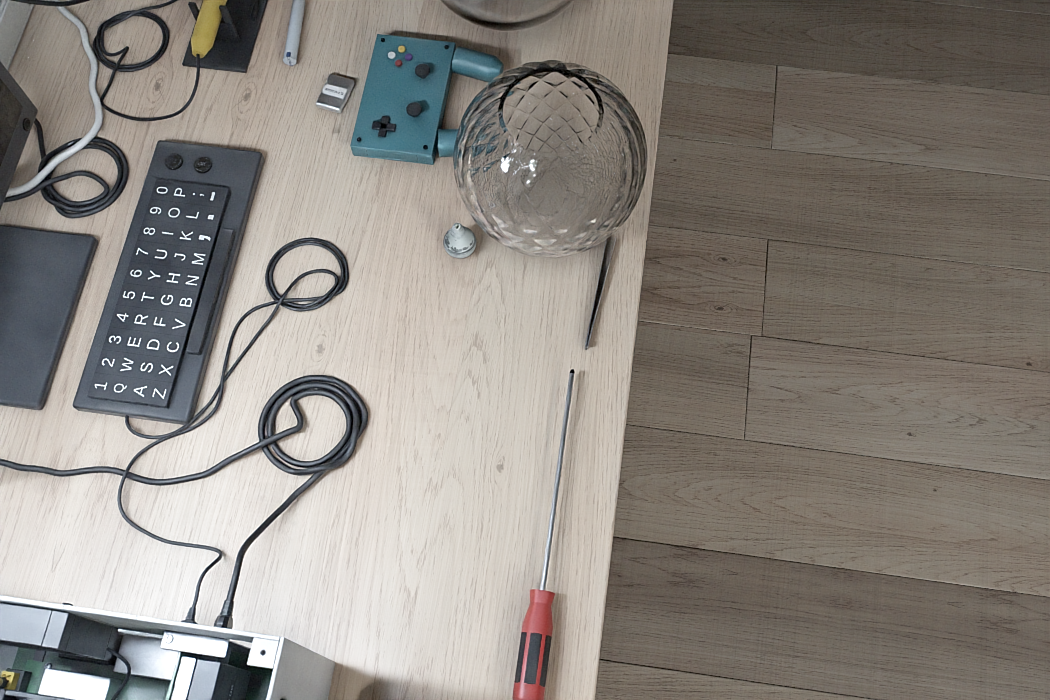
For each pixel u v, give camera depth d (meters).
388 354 0.968
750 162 1.901
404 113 1.046
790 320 1.782
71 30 1.112
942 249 1.831
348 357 0.967
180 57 1.097
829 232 1.845
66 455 0.934
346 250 1.009
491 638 0.871
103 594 0.888
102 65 1.094
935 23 2.015
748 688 1.558
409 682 0.858
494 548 0.899
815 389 1.735
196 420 0.946
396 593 0.886
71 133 1.063
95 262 1.007
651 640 1.585
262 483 0.923
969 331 1.771
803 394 1.732
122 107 1.074
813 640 1.583
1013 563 1.624
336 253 1.005
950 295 1.797
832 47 1.996
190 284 0.974
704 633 1.588
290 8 1.120
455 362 0.965
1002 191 1.873
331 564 0.895
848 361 1.753
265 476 0.925
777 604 1.603
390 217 1.023
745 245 1.837
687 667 1.570
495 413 0.946
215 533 0.907
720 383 1.740
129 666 0.774
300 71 1.089
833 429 1.708
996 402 1.723
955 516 1.652
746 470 1.684
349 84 1.073
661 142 1.919
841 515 1.654
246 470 0.928
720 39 2.005
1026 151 1.904
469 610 0.880
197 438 0.939
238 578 0.832
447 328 0.978
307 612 0.880
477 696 0.854
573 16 1.113
